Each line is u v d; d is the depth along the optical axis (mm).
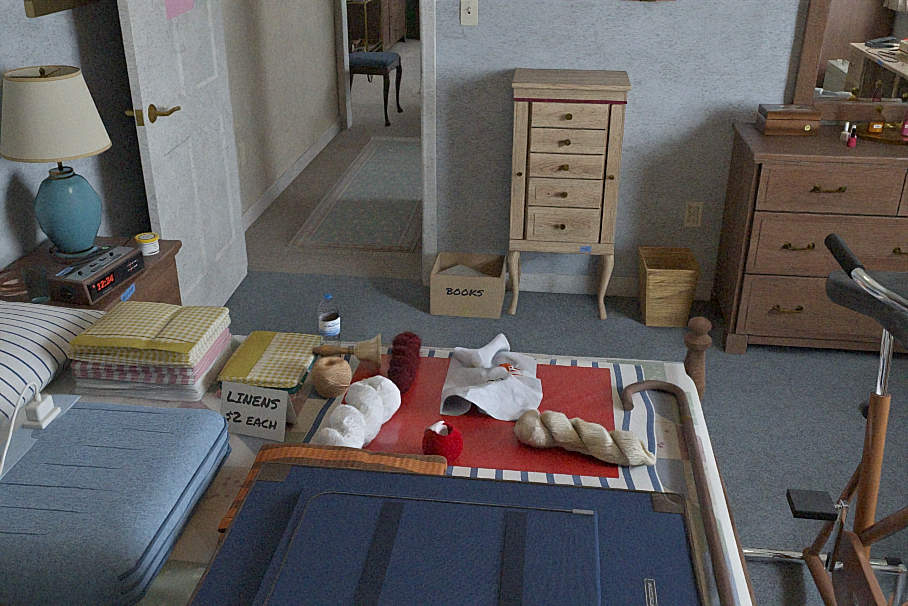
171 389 1974
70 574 1347
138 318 2049
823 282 3331
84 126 2525
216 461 1678
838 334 3411
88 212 2644
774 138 3332
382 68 6642
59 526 1409
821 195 3191
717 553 1492
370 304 3920
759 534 2539
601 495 1270
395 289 4067
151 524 1437
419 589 1083
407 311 3857
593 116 3395
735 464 2845
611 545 1174
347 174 5660
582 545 1156
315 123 6047
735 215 3482
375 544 1154
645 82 3610
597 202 3537
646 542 1180
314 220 4882
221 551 1161
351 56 6804
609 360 2153
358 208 5065
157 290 2748
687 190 3777
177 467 1562
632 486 1697
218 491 1682
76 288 2414
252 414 1843
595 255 3952
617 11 3508
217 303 3797
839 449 2924
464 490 1279
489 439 1838
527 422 1802
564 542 1161
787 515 2616
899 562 2379
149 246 2753
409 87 8129
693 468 1720
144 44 2979
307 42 5754
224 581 1111
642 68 3588
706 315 3832
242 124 4649
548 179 3522
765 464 2846
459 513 1214
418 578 1100
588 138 3433
